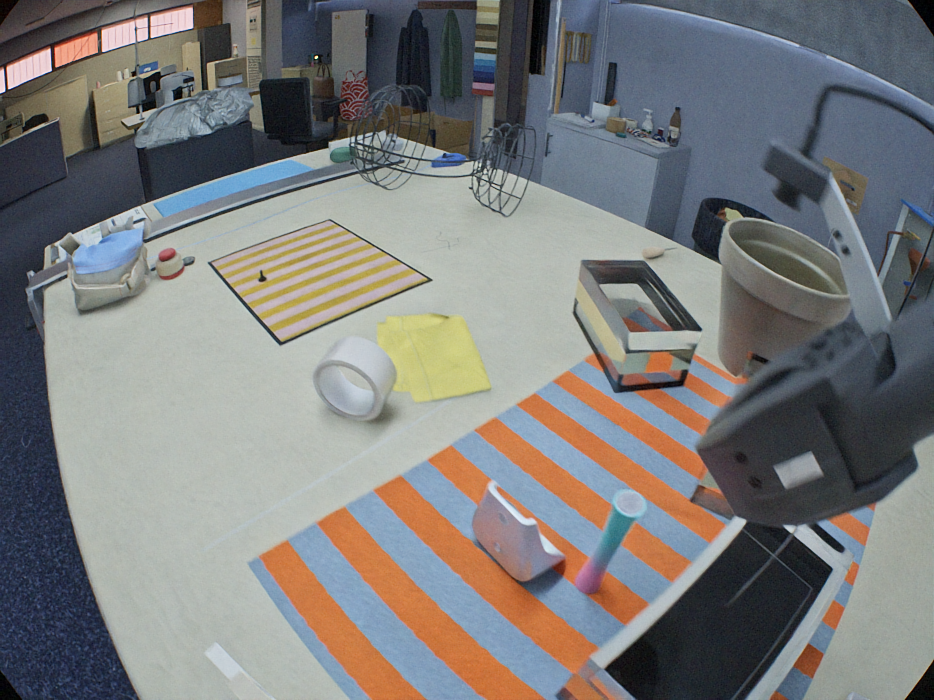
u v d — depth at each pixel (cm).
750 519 25.3
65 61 456.3
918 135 135.5
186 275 91.3
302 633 40.2
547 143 254.0
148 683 32.3
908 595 38.5
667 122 242.0
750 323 65.4
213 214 113.3
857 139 164.0
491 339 78.6
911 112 16.5
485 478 57.0
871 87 145.1
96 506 47.6
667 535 50.8
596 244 108.4
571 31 226.0
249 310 81.5
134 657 34.1
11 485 128.7
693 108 226.4
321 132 326.4
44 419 158.7
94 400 61.7
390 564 47.4
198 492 52.2
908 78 123.2
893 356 17.9
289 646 39.2
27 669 76.6
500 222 114.3
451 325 78.6
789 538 35.3
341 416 64.1
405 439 61.6
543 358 75.5
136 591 40.3
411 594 44.9
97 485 50.1
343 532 50.0
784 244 74.1
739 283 63.6
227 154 306.9
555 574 47.2
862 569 43.7
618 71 248.5
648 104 245.2
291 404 65.2
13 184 391.3
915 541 45.0
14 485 129.1
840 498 19.7
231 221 112.1
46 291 86.0
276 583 44.2
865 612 38.6
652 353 65.5
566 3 217.3
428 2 320.8
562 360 75.3
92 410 60.0
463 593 45.3
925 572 40.4
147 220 84.3
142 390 64.6
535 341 78.7
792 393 20.2
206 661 36.1
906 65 120.9
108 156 503.8
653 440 62.4
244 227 109.2
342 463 58.0
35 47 398.2
